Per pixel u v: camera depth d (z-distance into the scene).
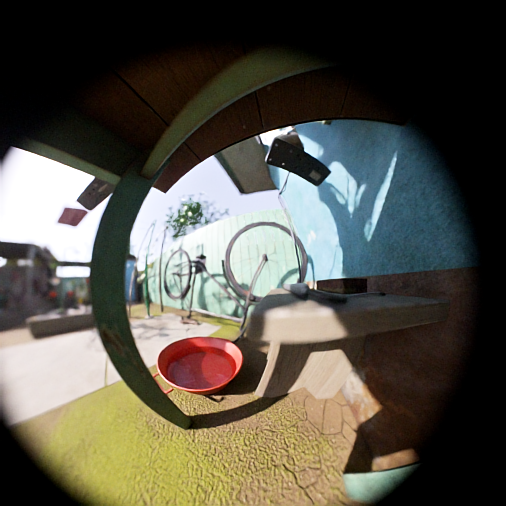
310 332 0.060
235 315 1.286
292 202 0.551
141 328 0.757
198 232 1.502
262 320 0.083
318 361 0.124
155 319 1.131
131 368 0.053
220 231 1.297
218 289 1.372
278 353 0.183
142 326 0.814
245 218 1.096
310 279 0.679
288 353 0.170
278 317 0.076
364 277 0.090
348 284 0.096
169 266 1.970
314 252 0.500
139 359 0.069
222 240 1.293
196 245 1.531
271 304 0.109
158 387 0.075
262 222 0.641
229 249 0.804
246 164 0.558
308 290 0.107
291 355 0.166
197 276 1.543
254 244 1.090
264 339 0.082
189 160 0.063
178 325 1.012
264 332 0.082
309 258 0.635
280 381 0.172
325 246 0.320
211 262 1.401
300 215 0.523
